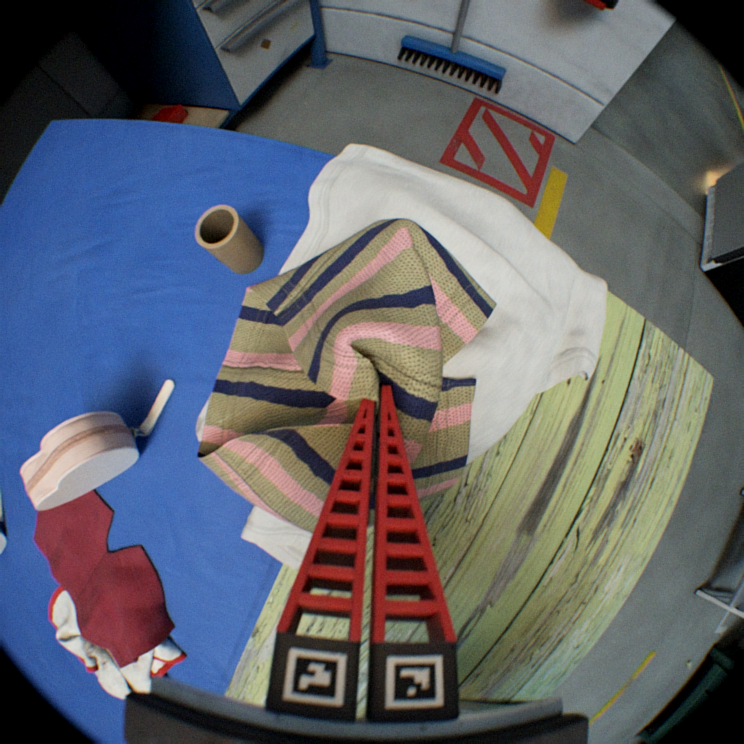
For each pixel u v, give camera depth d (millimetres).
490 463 234
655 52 1041
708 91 1041
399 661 60
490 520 233
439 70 935
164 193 240
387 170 226
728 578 915
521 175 973
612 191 977
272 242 238
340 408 168
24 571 223
